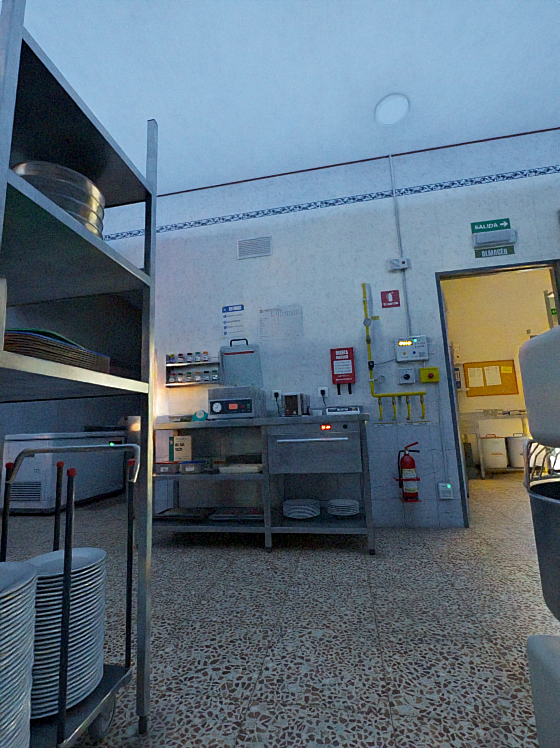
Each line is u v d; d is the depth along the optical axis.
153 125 1.193
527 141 2.957
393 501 2.747
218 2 1.978
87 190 0.990
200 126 2.791
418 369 2.856
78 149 0.962
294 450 2.310
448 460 2.715
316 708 0.980
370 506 2.183
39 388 0.903
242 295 3.246
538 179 2.894
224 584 1.816
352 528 2.186
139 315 6.749
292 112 2.700
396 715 0.943
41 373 0.676
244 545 2.430
